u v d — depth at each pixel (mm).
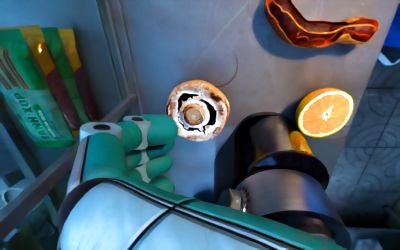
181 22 272
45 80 242
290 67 293
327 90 268
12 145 379
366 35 243
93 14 275
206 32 277
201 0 258
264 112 327
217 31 275
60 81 263
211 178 415
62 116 264
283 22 242
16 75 223
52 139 276
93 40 292
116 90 329
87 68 314
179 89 284
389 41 697
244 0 255
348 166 1404
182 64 301
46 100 244
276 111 330
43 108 245
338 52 279
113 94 333
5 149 627
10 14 281
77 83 298
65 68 273
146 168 149
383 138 1275
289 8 237
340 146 356
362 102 1165
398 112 1181
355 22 241
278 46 280
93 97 339
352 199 1563
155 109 342
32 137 270
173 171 412
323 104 276
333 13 256
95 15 275
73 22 281
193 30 276
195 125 291
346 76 294
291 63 290
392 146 1300
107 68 312
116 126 93
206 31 276
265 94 316
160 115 120
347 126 335
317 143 356
